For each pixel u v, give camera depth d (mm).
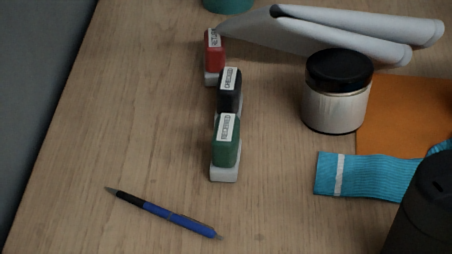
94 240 594
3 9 613
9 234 599
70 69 866
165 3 935
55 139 703
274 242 593
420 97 761
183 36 866
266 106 749
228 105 683
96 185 649
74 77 793
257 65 814
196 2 938
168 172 664
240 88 702
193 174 662
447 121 727
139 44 850
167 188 646
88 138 705
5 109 630
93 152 687
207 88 776
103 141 701
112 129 716
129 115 736
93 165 672
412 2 943
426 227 454
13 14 641
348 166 666
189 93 768
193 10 920
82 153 686
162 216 611
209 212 622
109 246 589
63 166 670
